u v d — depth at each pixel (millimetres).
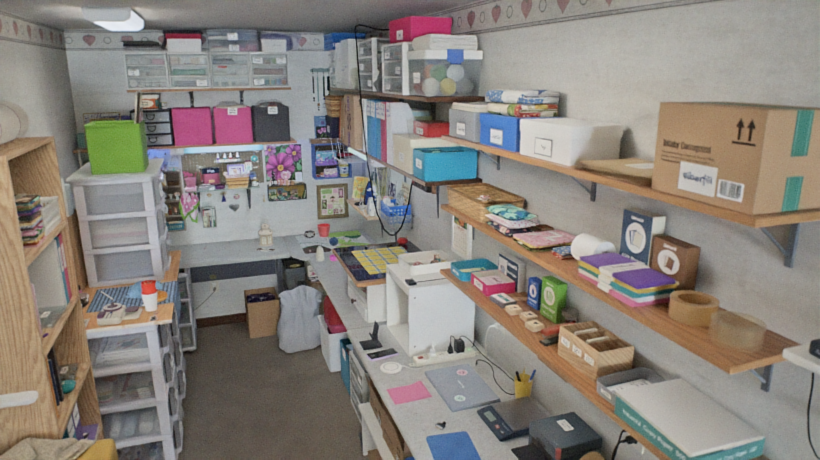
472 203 2274
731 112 1098
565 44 1956
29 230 2040
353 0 2529
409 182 3672
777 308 1277
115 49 3997
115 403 2752
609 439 1913
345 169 4652
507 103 2048
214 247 4419
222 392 3741
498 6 2370
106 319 2605
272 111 4194
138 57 3854
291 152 4580
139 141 3011
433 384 2446
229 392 3741
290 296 4212
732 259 1384
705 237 1458
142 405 2764
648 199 1644
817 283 1182
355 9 2885
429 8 2844
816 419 1206
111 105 4078
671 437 1311
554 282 2049
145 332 2908
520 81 2262
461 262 2617
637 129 1661
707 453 1268
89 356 2562
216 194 4484
